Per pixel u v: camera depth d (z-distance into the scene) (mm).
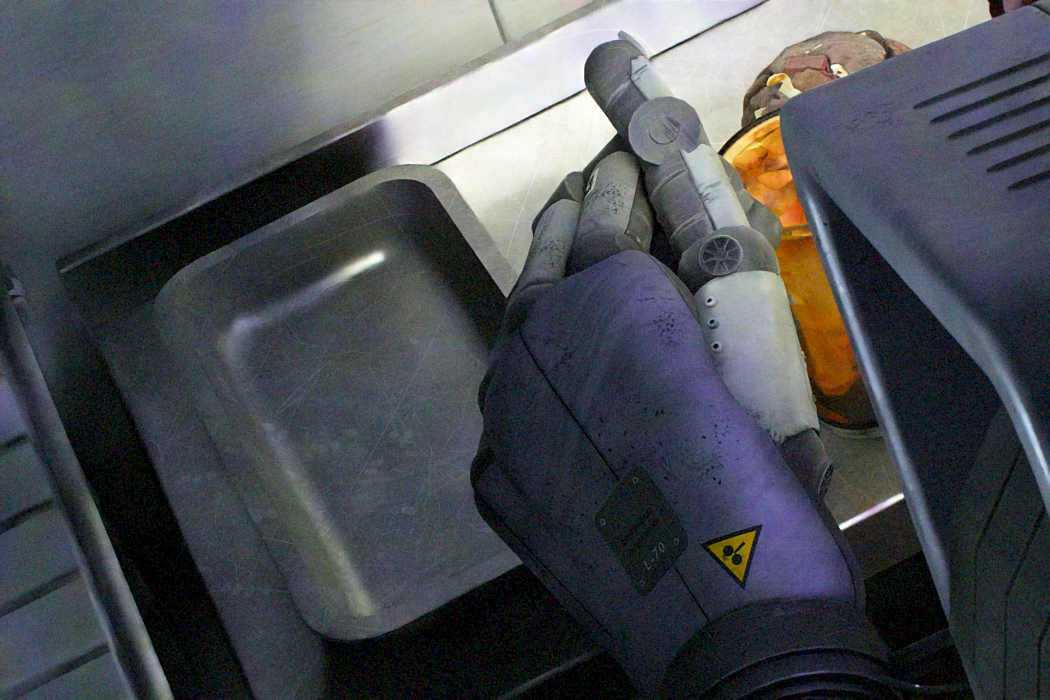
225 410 1486
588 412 1125
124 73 1578
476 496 1188
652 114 1164
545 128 1644
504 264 1503
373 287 1585
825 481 1116
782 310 1132
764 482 1087
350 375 1538
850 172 540
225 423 1477
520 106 1649
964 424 640
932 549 649
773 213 1247
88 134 1591
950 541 595
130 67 1577
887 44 1561
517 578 1378
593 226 1152
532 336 1144
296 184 1625
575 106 1651
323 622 1354
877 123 562
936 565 650
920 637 2053
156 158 1615
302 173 1623
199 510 1497
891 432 640
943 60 588
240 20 1585
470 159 1644
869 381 639
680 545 1094
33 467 1416
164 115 1601
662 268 1134
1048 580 533
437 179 1572
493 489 1179
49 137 1584
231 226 1626
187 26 1576
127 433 1712
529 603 1381
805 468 1108
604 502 1121
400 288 1578
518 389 1151
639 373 1111
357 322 1568
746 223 1151
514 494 1174
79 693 1293
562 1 1651
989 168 506
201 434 1540
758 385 1107
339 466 1488
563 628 1363
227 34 1587
